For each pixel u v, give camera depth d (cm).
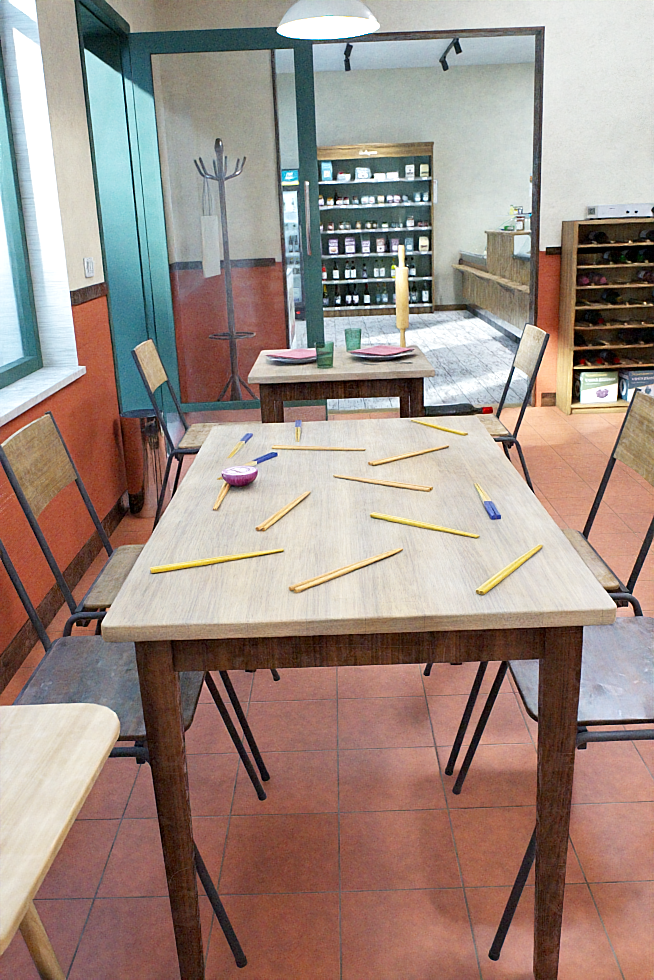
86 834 196.7
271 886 179.0
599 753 218.3
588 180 565.1
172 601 133.9
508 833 191.4
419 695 248.6
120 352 507.2
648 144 558.4
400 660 134.0
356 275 1233.1
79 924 170.9
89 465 361.9
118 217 485.1
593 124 555.0
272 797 207.0
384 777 212.7
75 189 355.6
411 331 1038.2
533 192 577.5
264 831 195.4
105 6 411.0
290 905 173.7
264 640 133.1
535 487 431.6
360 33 336.6
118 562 230.4
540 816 142.6
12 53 317.2
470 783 209.0
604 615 125.7
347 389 333.8
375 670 263.4
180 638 127.0
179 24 538.8
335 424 245.1
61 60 342.0
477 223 1213.5
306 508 174.6
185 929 148.3
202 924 169.8
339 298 1214.0
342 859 185.8
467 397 650.5
